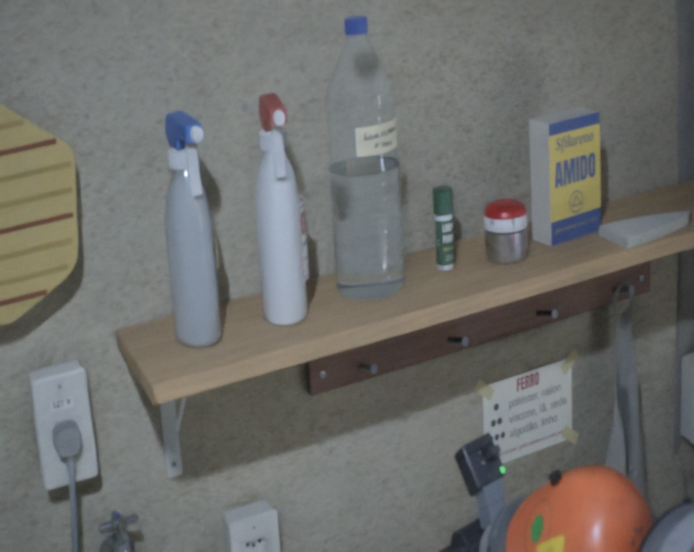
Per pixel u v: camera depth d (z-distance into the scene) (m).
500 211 1.583
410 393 1.729
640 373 1.917
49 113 1.433
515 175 1.739
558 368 1.834
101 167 1.474
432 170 1.677
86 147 1.461
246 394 1.618
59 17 1.415
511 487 1.843
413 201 1.672
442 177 1.686
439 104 1.662
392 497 1.750
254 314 1.517
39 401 1.450
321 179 1.605
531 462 1.850
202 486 1.614
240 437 1.626
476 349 1.765
